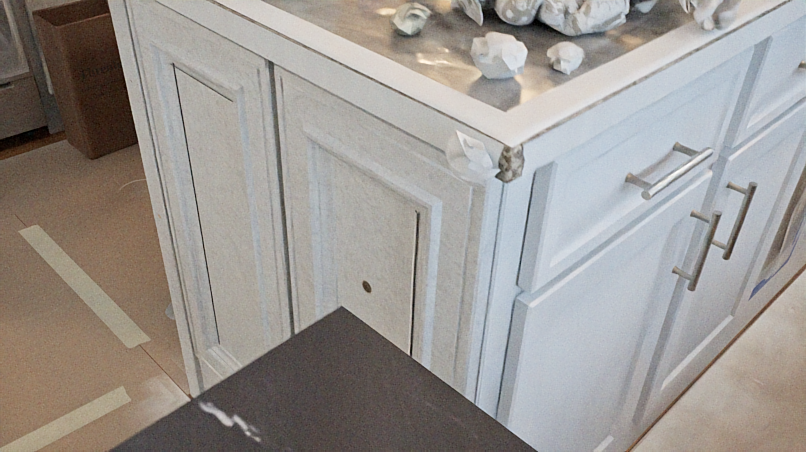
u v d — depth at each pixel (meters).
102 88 2.130
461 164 0.539
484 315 0.723
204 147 1.011
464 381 0.763
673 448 1.433
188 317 1.315
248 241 1.031
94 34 2.046
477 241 0.657
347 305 0.898
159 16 0.929
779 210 1.315
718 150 0.928
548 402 0.912
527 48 0.675
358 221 0.805
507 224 0.668
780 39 0.902
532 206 0.676
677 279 1.116
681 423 1.483
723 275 1.249
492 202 0.635
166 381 1.526
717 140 0.909
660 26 0.727
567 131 0.571
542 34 0.703
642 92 0.635
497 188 0.630
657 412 1.473
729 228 1.141
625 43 0.690
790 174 1.267
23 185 2.087
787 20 0.815
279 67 0.778
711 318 1.330
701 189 0.950
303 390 0.446
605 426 1.145
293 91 0.777
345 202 0.809
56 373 1.537
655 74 0.642
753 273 1.400
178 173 1.085
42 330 1.635
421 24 0.688
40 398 1.484
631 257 0.884
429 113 0.574
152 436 0.416
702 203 0.980
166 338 1.626
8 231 1.917
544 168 0.647
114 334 1.631
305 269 0.919
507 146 0.531
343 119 0.731
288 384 0.449
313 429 0.423
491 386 0.809
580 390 0.975
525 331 0.756
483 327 0.733
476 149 0.530
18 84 2.156
